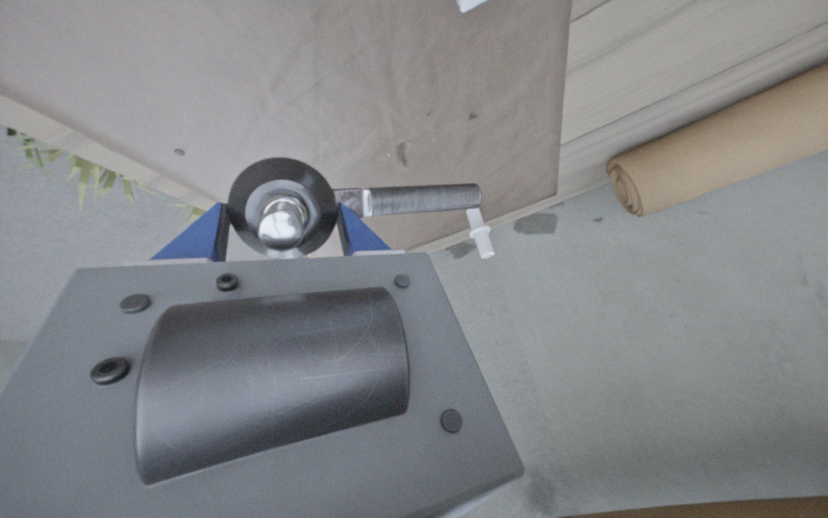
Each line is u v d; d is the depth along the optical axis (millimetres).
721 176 369
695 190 380
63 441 69
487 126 324
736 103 382
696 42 298
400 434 85
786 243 405
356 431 83
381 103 271
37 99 216
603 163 439
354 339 82
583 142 387
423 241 517
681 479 374
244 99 241
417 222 460
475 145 345
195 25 196
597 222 493
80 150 252
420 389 95
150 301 94
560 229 511
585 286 471
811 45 341
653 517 303
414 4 212
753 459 360
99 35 192
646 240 460
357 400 80
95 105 225
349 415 80
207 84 226
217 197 323
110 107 227
